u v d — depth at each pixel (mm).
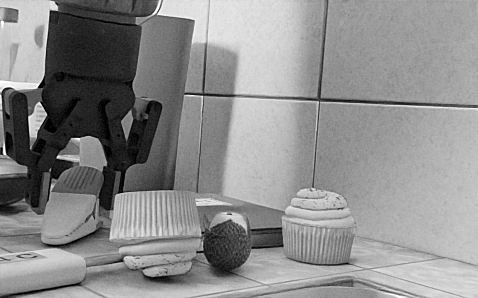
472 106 596
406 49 645
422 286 497
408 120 642
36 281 412
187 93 908
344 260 548
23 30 1290
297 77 752
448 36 613
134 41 562
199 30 886
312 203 543
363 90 682
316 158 729
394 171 653
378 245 642
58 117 563
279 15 774
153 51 761
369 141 676
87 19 535
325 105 720
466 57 600
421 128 631
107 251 537
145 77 761
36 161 564
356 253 597
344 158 700
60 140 562
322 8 725
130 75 568
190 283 456
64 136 563
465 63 600
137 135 633
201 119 884
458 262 593
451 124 609
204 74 880
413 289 486
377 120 669
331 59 715
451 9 611
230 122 838
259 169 797
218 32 857
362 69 684
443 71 616
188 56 781
